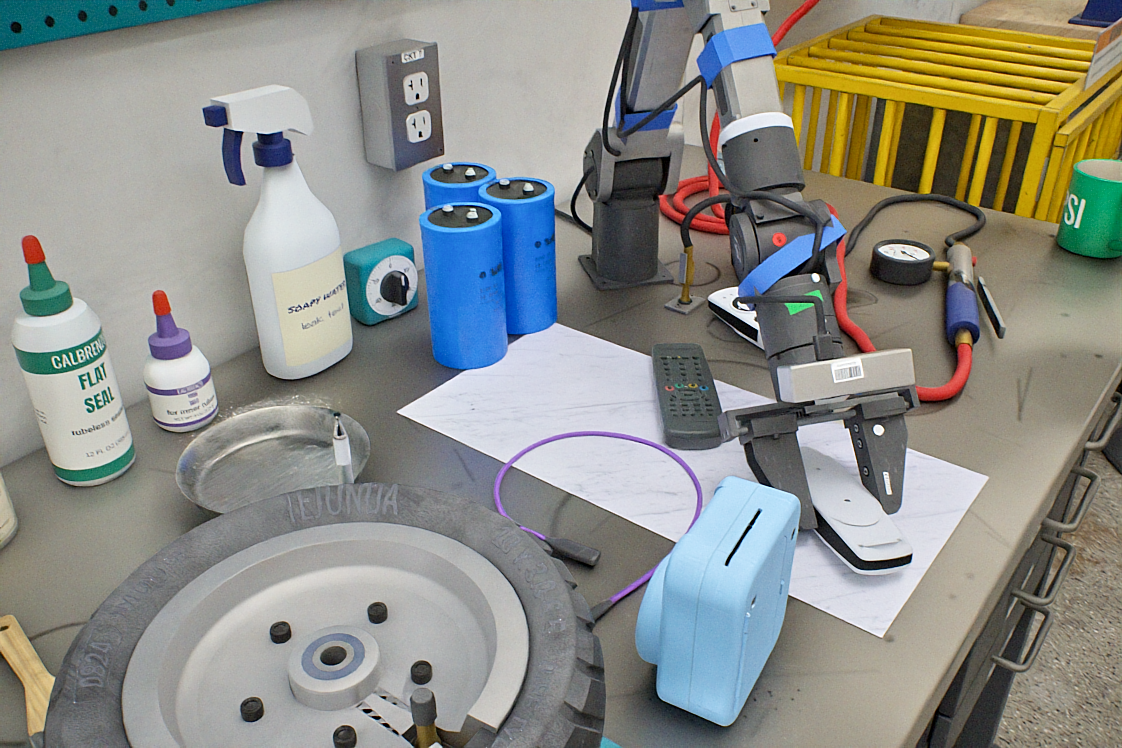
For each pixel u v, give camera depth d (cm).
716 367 95.9
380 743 43.1
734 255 79.5
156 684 43.6
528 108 123.1
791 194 76.2
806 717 59.9
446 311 92.7
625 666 63.4
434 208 93.4
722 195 101.5
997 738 167.8
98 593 69.4
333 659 46.8
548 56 123.0
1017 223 126.9
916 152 196.9
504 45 116.0
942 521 75.6
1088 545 210.1
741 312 100.3
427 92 101.9
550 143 128.9
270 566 50.8
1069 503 134.6
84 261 83.2
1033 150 131.2
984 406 89.7
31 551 73.2
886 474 73.4
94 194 82.0
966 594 68.9
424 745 42.9
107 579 70.6
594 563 70.8
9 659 62.8
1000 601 105.8
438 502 53.0
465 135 115.5
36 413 77.0
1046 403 90.1
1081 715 171.8
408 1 102.3
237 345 98.7
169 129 85.5
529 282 98.7
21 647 63.5
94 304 85.1
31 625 66.7
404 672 46.5
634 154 103.4
